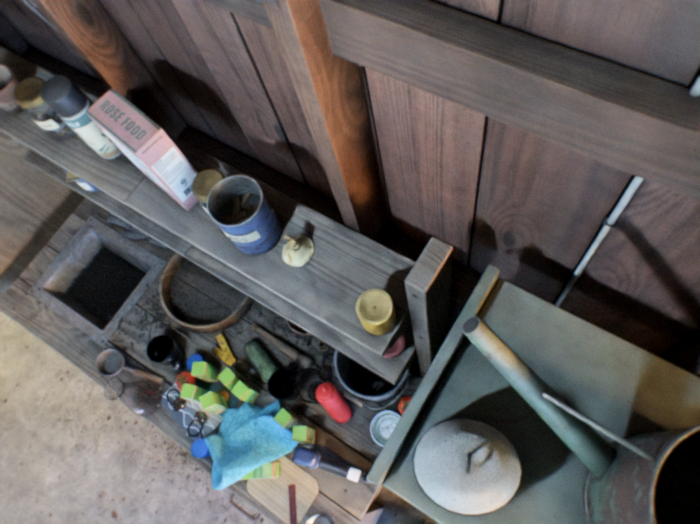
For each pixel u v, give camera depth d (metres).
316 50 0.655
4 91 1.249
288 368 1.574
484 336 0.572
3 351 2.781
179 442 1.616
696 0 0.431
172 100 1.338
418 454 0.715
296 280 1.056
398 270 1.033
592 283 0.928
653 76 0.511
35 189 1.915
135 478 2.449
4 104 1.281
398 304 1.008
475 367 0.819
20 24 1.506
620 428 0.760
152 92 1.288
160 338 1.661
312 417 1.586
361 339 0.994
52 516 2.441
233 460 1.494
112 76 1.175
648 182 0.639
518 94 0.561
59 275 1.912
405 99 0.771
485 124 0.723
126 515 2.395
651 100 0.498
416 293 0.869
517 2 0.525
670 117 0.489
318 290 1.042
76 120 1.105
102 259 1.967
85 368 1.748
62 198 2.028
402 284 1.022
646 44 0.487
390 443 0.768
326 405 1.447
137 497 2.417
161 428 1.639
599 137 0.549
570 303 1.047
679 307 0.838
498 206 0.880
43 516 2.446
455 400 0.806
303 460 1.384
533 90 0.544
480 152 0.780
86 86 1.538
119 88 1.204
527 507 0.741
